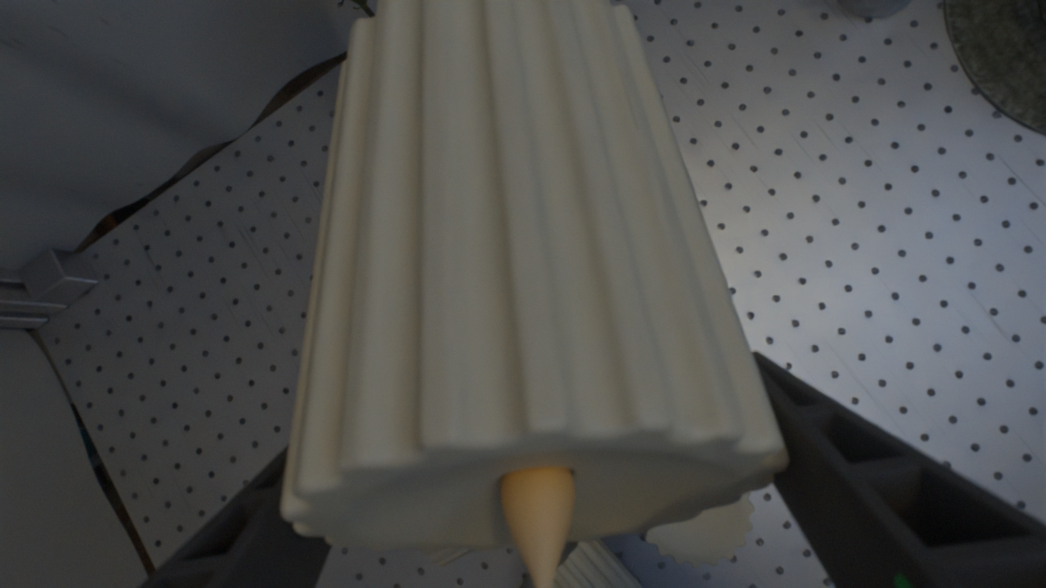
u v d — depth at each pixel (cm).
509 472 8.6
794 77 48.2
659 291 7.4
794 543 44.3
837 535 7.1
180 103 47.6
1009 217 44.6
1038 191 44.5
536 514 8.3
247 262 53.6
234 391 52.4
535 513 8.3
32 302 52.3
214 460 51.9
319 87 54.4
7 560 42.8
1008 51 44.5
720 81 49.0
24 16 35.2
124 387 54.0
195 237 54.6
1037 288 43.8
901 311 45.0
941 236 45.2
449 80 9.0
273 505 8.3
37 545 45.3
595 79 9.8
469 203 7.7
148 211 55.6
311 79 138.5
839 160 46.9
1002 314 44.0
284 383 51.7
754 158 47.9
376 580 48.6
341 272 8.4
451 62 9.3
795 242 46.7
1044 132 44.7
